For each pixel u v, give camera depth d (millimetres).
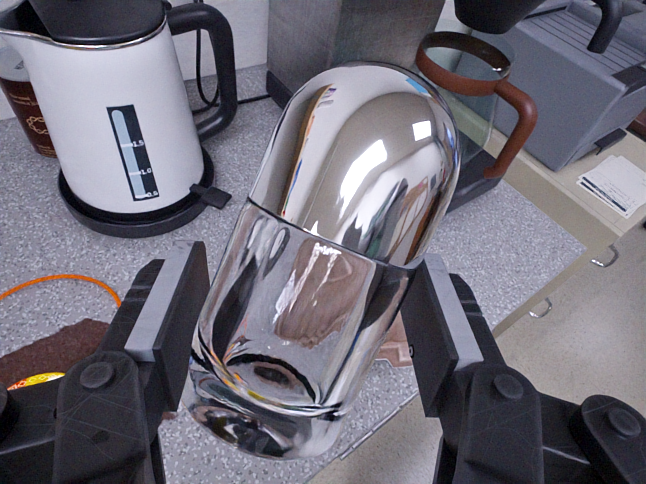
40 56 324
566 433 72
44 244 441
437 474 79
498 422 67
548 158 993
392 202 80
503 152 462
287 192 82
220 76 464
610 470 64
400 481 1176
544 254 556
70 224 462
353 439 372
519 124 432
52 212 468
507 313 486
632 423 68
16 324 385
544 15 1065
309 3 489
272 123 633
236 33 664
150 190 430
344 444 368
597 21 1079
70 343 382
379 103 78
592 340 1588
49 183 492
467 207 588
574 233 977
